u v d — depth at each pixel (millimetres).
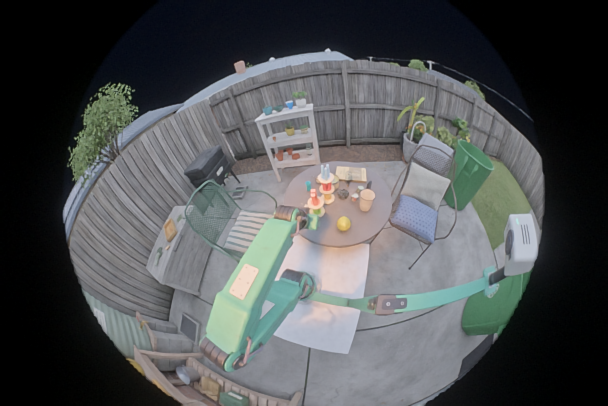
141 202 861
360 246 682
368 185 737
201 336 660
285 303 287
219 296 165
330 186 689
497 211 686
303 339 402
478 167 621
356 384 290
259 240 265
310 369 493
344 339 372
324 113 2117
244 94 1888
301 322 466
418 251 1003
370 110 1952
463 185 900
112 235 387
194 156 1763
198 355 432
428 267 858
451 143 1427
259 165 2574
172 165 1352
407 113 1815
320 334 411
